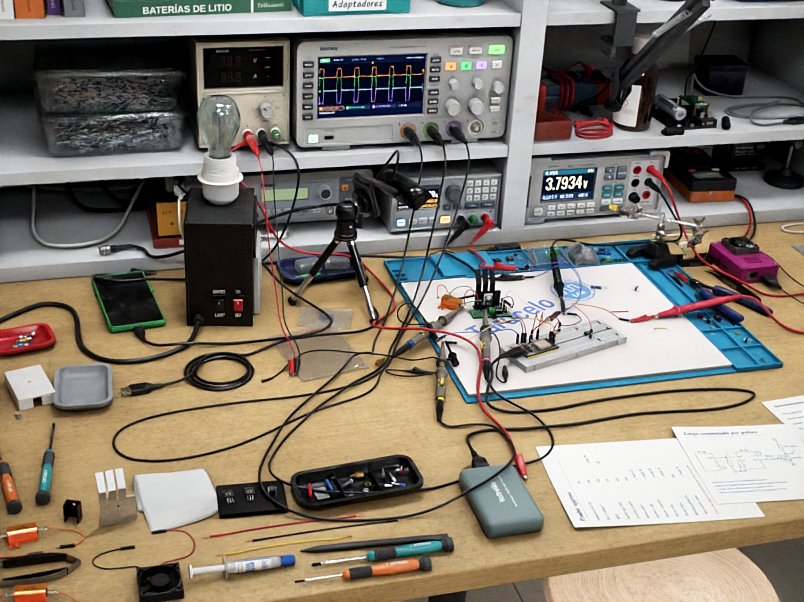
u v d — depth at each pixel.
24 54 1.842
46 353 1.475
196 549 1.167
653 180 1.865
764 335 1.609
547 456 1.334
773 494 1.291
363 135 1.698
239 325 1.558
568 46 2.090
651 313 1.632
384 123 1.697
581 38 2.090
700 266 1.788
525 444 1.353
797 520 1.259
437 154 1.728
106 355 1.478
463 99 1.714
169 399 1.398
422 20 1.626
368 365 1.488
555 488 1.281
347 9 1.602
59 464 1.277
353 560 1.159
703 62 2.002
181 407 1.385
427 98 1.697
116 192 1.868
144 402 1.390
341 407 1.401
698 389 1.472
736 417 1.425
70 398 1.386
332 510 1.231
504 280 1.693
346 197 1.784
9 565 1.129
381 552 1.162
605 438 1.372
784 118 1.921
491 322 1.586
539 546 1.197
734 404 1.444
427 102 1.700
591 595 1.534
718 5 1.759
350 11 1.603
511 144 1.750
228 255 1.509
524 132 1.747
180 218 1.686
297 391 1.427
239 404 1.396
